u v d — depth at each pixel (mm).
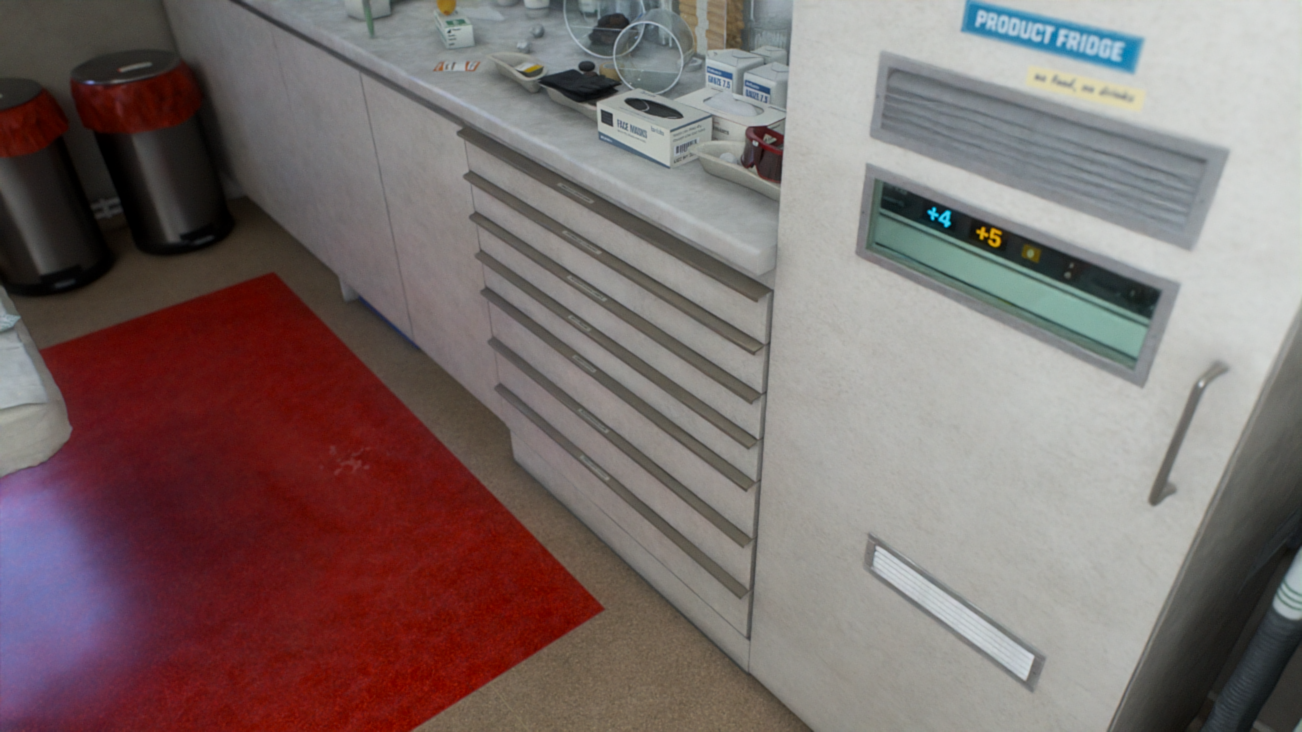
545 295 1963
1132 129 894
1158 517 1039
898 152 1121
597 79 1788
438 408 2690
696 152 1521
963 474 1243
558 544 2250
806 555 1603
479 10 2327
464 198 2089
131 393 2783
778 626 1768
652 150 1585
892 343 1251
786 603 1714
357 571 2196
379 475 2465
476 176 1992
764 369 1485
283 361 2899
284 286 3268
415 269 2495
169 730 1871
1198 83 836
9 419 1610
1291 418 1059
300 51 2527
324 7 2436
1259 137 815
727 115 1594
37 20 3210
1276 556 1525
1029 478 1159
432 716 1880
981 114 1023
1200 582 1165
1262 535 1322
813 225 1280
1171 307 933
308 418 2667
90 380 2841
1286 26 768
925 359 1216
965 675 1401
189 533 2310
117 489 2446
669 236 1551
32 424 1636
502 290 2122
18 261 3169
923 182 1109
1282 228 829
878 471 1374
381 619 2081
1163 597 1075
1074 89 924
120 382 2829
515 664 1976
